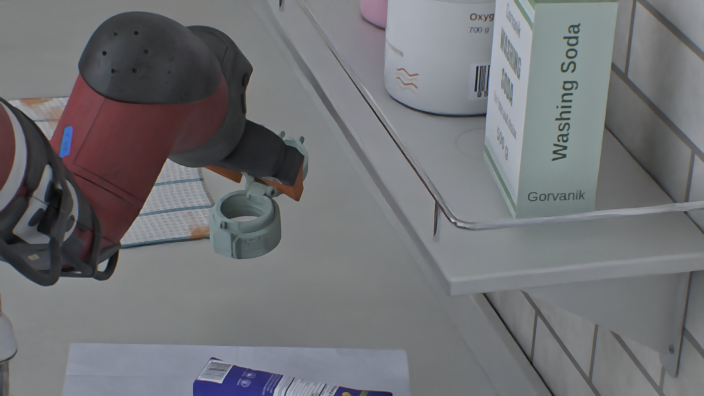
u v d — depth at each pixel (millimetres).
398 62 1458
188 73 1467
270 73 2290
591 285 1330
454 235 1290
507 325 1705
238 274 1864
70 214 1320
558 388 1599
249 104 2210
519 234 1295
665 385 1395
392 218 1956
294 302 1822
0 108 1170
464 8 1414
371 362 1732
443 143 1415
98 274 1431
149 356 1725
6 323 1602
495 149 1359
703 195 1309
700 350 1334
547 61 1259
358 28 1602
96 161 1447
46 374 1693
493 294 1733
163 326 1773
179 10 2452
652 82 1371
